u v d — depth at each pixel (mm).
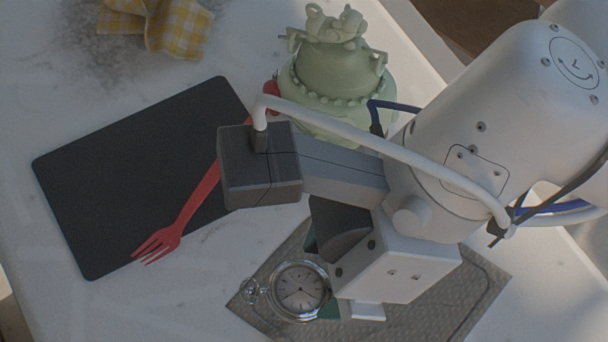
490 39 2090
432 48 1217
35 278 1039
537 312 994
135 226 1066
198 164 1108
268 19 1230
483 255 1032
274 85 1137
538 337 979
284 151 586
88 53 1211
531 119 553
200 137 1129
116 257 1046
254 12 1238
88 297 1024
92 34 1229
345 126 535
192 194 1065
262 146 579
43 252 1057
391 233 636
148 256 1032
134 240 1056
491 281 1014
